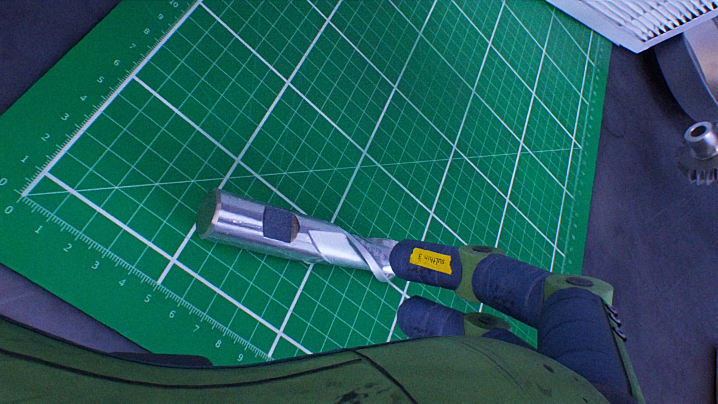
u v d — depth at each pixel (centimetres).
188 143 21.5
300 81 26.0
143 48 21.4
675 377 41.5
